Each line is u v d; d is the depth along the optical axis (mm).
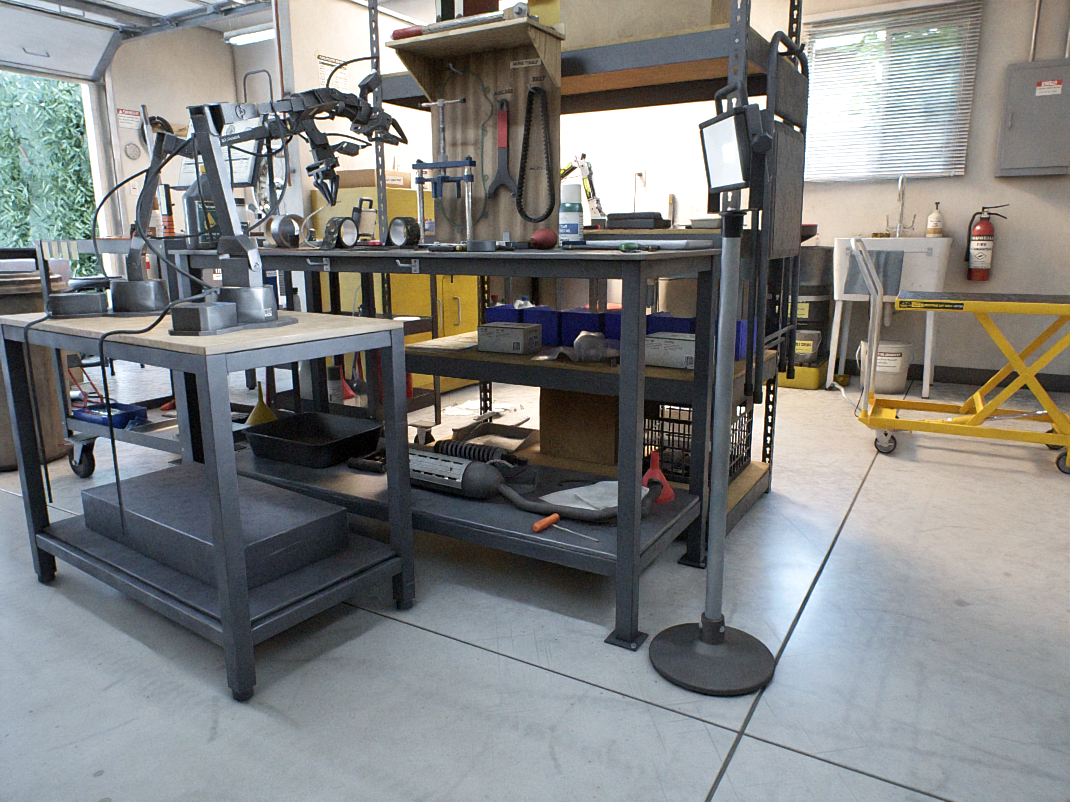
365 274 2608
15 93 7936
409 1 5935
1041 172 4000
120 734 1357
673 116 5039
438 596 1870
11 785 1232
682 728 1365
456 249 1696
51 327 1636
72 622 1754
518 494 1912
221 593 1407
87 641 1671
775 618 1754
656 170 5168
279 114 4042
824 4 4458
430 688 1490
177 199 6710
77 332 1566
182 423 2368
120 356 1479
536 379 2325
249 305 1555
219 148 1496
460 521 1839
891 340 4340
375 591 1898
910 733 1348
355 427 2509
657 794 1204
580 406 2617
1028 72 3943
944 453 3058
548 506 1848
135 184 6358
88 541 1838
